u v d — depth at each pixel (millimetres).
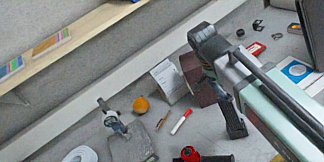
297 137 399
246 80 481
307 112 389
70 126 1279
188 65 1042
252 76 483
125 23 1240
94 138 1279
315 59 1005
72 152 1175
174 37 1329
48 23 1088
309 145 387
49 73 1154
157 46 1301
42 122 1158
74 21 1133
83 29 1000
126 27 1249
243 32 1388
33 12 1050
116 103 1355
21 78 891
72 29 1055
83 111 1230
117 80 1260
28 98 1146
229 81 513
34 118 1186
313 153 379
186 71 1034
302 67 1094
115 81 1257
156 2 1279
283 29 1339
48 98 1186
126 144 1101
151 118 1225
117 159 1058
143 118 1248
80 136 1320
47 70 1146
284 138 404
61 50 923
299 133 401
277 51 1231
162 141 1092
